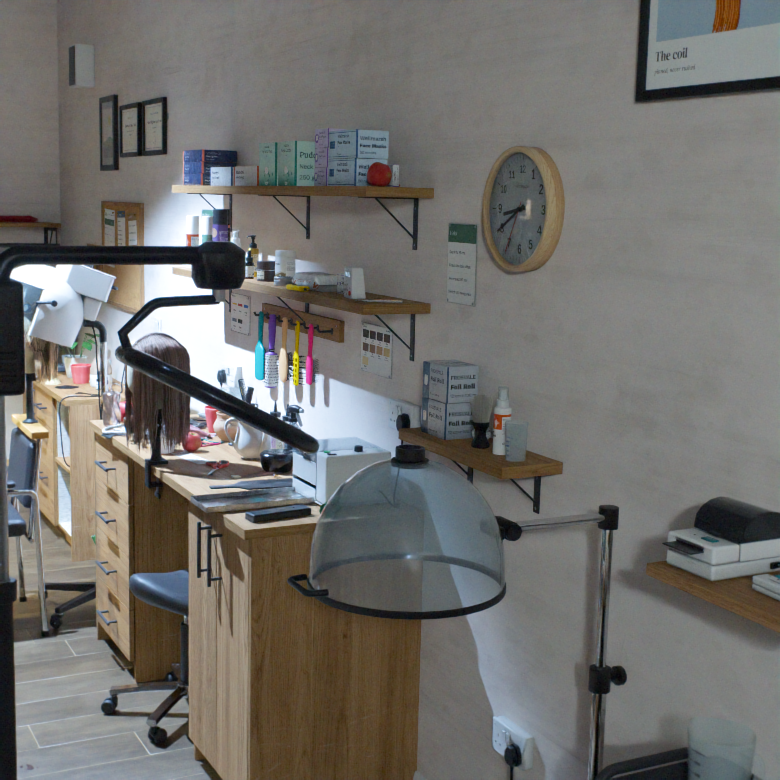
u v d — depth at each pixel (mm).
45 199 7578
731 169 2382
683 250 2516
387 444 3761
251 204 4690
